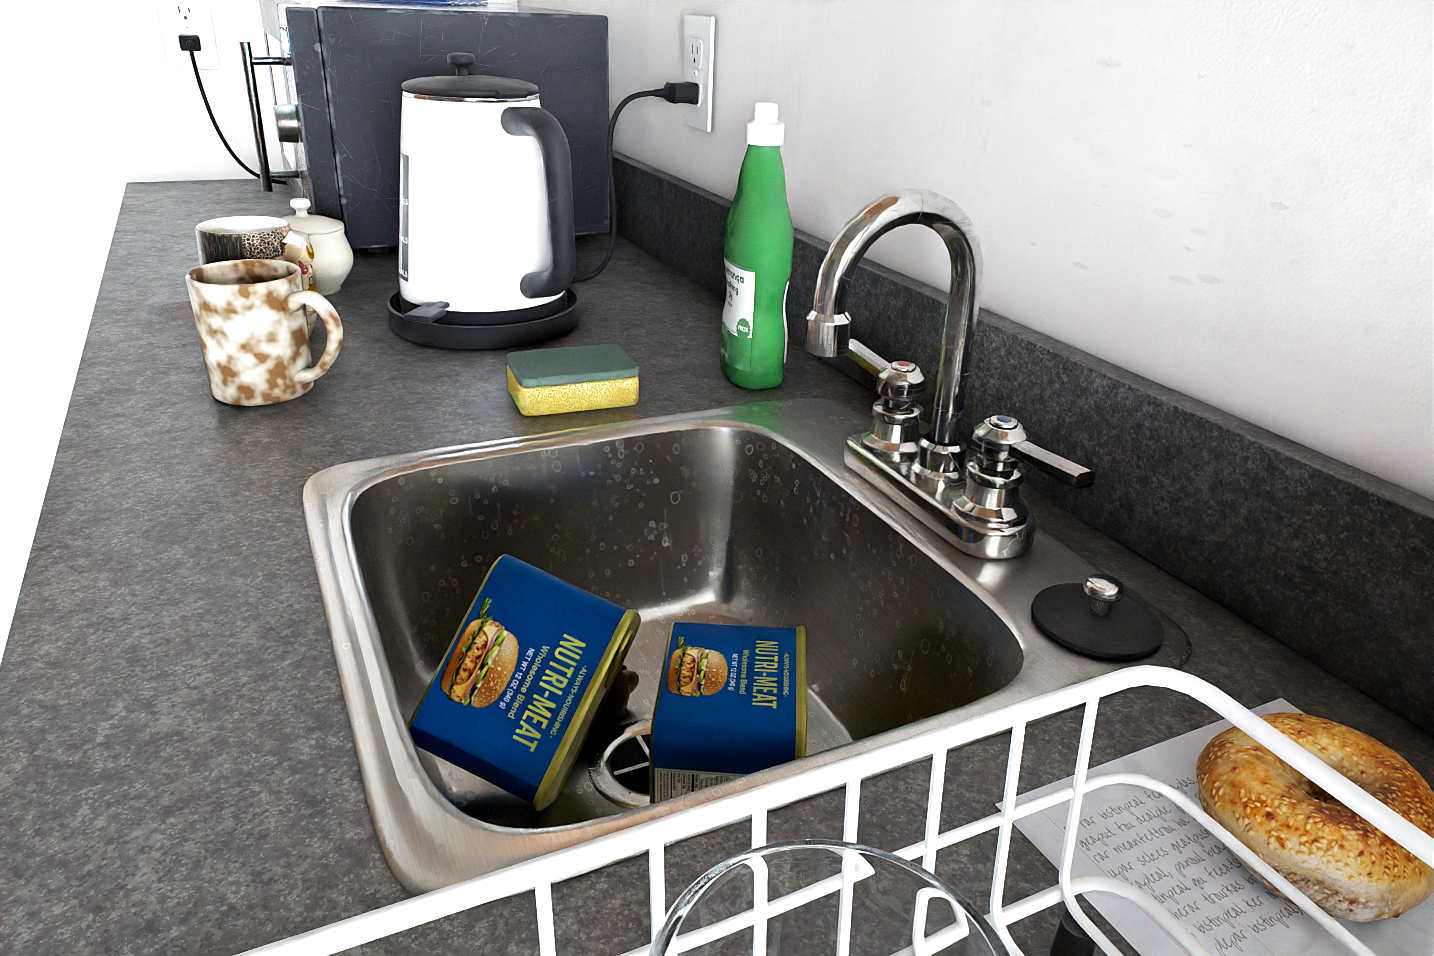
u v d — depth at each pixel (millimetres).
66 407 1616
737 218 796
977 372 722
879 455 675
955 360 610
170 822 390
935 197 556
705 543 795
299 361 771
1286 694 493
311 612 522
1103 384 616
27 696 453
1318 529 504
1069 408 645
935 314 755
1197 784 433
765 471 763
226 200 1438
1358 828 367
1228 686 497
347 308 998
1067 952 340
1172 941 359
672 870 379
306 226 999
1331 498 495
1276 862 371
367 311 992
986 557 595
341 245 1023
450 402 788
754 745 549
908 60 770
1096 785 335
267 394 760
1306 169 502
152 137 1519
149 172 1535
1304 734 414
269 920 351
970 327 601
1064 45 629
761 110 768
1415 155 455
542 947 250
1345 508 489
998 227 709
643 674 729
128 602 523
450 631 719
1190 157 560
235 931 347
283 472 666
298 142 1137
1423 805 387
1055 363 650
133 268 1097
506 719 551
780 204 782
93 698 454
